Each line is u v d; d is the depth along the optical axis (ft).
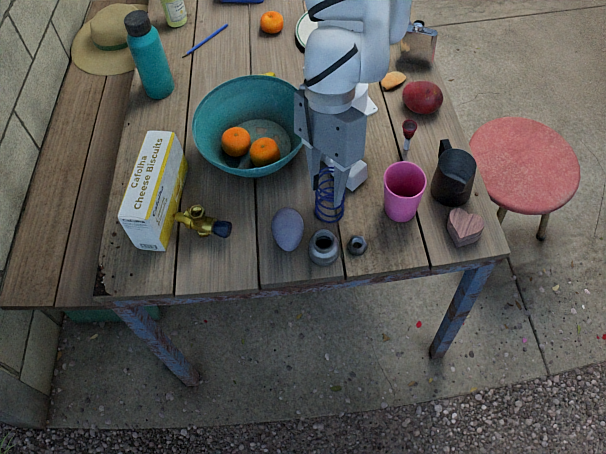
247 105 3.707
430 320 4.629
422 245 2.903
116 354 4.547
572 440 3.630
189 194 3.289
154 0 4.961
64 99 5.332
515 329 4.462
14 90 4.626
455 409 3.993
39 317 4.378
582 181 5.619
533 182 4.112
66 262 3.908
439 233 2.949
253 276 2.837
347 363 4.391
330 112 2.442
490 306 4.666
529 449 3.632
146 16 3.571
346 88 2.404
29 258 3.941
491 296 4.742
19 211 4.393
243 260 2.917
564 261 4.920
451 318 3.642
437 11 8.192
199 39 4.476
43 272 3.844
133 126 3.762
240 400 4.193
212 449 3.885
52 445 3.888
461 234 2.801
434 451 3.735
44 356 4.307
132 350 4.572
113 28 5.664
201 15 4.733
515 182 4.132
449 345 4.091
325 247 2.944
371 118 3.674
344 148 2.415
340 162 2.464
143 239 2.892
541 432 3.732
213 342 4.618
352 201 3.171
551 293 4.683
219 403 4.179
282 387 4.264
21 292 3.711
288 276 2.822
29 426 3.895
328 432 3.950
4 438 3.621
